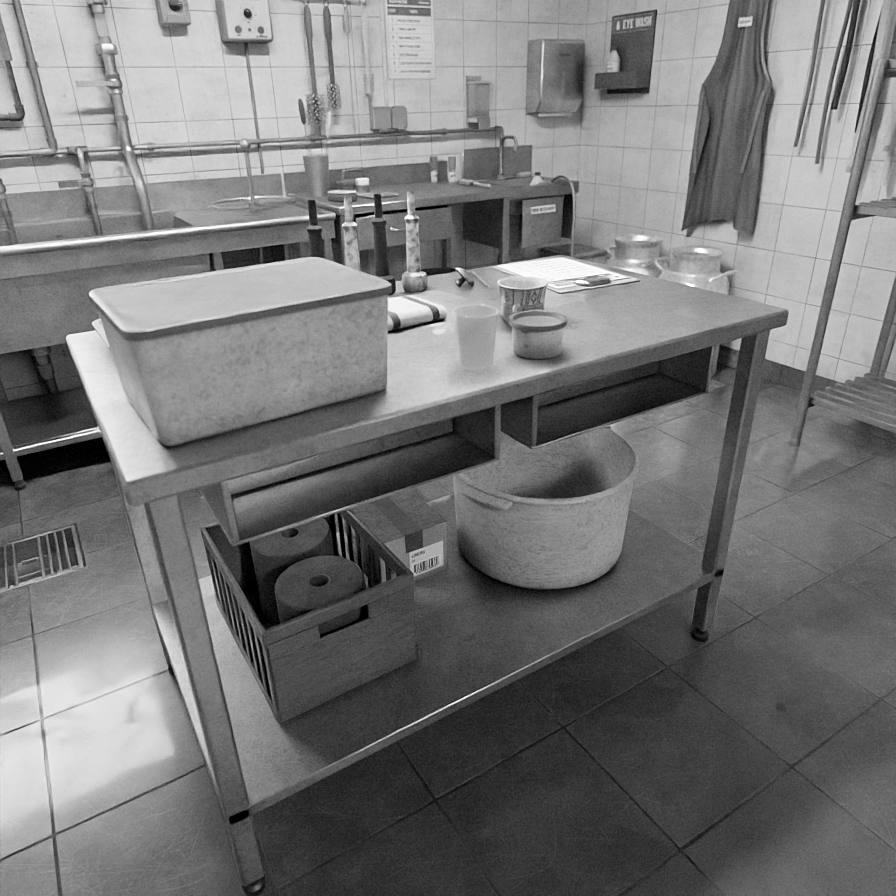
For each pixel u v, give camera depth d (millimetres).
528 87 3649
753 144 3007
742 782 1388
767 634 1765
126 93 2747
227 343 863
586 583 1614
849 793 1361
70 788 1414
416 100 3379
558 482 1912
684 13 3209
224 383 883
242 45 2898
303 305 896
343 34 3091
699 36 3174
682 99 3333
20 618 1893
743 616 1828
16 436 2579
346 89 3186
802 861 1243
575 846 1278
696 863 1244
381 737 1237
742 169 3076
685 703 1571
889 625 1784
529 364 1123
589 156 3945
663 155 3509
